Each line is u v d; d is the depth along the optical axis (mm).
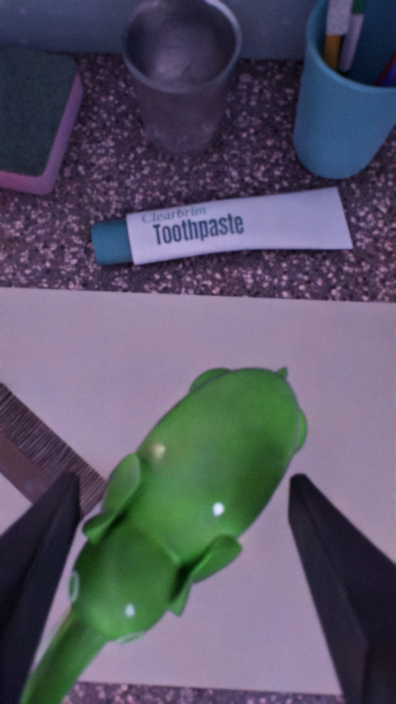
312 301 389
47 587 124
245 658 332
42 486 354
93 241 371
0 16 417
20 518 134
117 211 410
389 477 358
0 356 380
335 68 336
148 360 379
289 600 340
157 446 155
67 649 133
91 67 442
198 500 147
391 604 102
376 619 98
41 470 357
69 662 131
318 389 373
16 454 359
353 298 391
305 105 364
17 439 362
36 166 383
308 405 370
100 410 370
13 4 407
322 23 345
